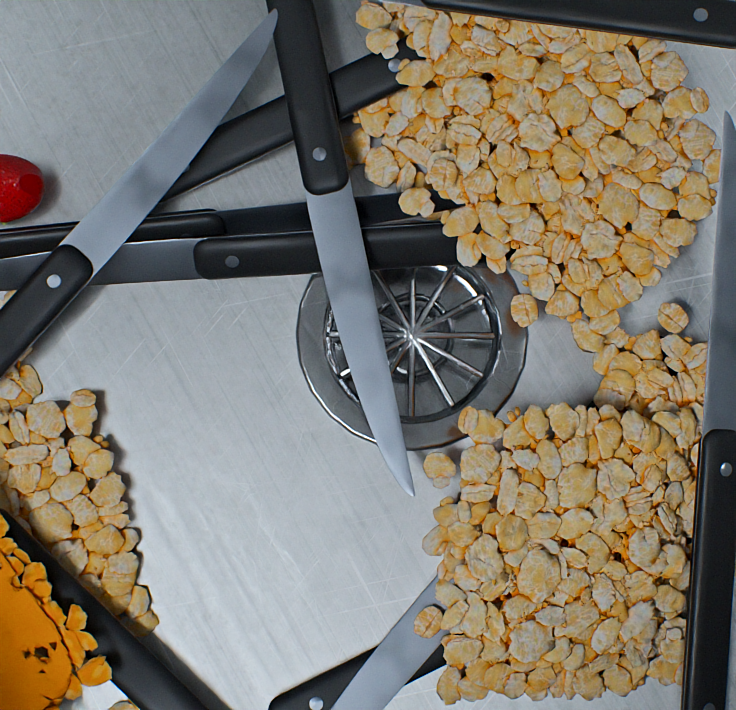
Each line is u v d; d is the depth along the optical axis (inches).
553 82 25.44
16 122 26.69
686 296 26.46
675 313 25.93
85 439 25.85
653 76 25.31
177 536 26.15
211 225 25.94
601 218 25.58
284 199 26.58
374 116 26.48
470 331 27.20
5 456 25.84
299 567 26.11
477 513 24.34
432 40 25.68
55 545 25.78
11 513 25.82
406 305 27.24
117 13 26.83
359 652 26.01
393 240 25.86
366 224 26.38
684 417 25.47
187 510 26.18
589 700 25.69
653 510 25.27
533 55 25.50
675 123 25.78
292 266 26.06
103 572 25.92
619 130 25.75
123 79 26.74
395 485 26.22
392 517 26.18
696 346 25.87
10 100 26.71
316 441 26.27
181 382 26.35
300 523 26.17
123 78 26.74
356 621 26.04
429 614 25.57
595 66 25.44
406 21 25.98
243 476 26.23
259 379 26.35
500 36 25.64
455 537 24.30
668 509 25.31
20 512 25.92
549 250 25.58
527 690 25.67
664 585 25.37
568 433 24.74
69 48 26.78
